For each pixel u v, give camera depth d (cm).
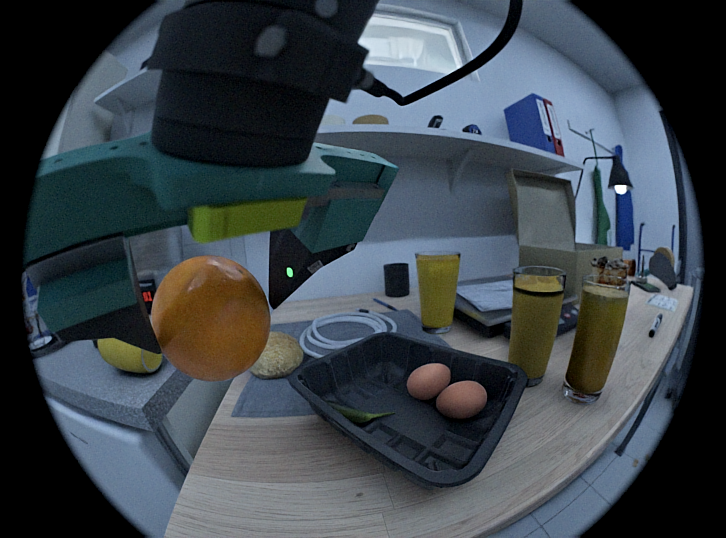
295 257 12.0
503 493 11.7
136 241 40.7
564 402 19.5
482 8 67.3
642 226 103.0
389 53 76.0
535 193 69.7
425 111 76.2
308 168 6.7
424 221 82.6
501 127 82.0
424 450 18.4
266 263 76.0
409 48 76.6
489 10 67.3
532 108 63.5
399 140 61.0
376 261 82.0
